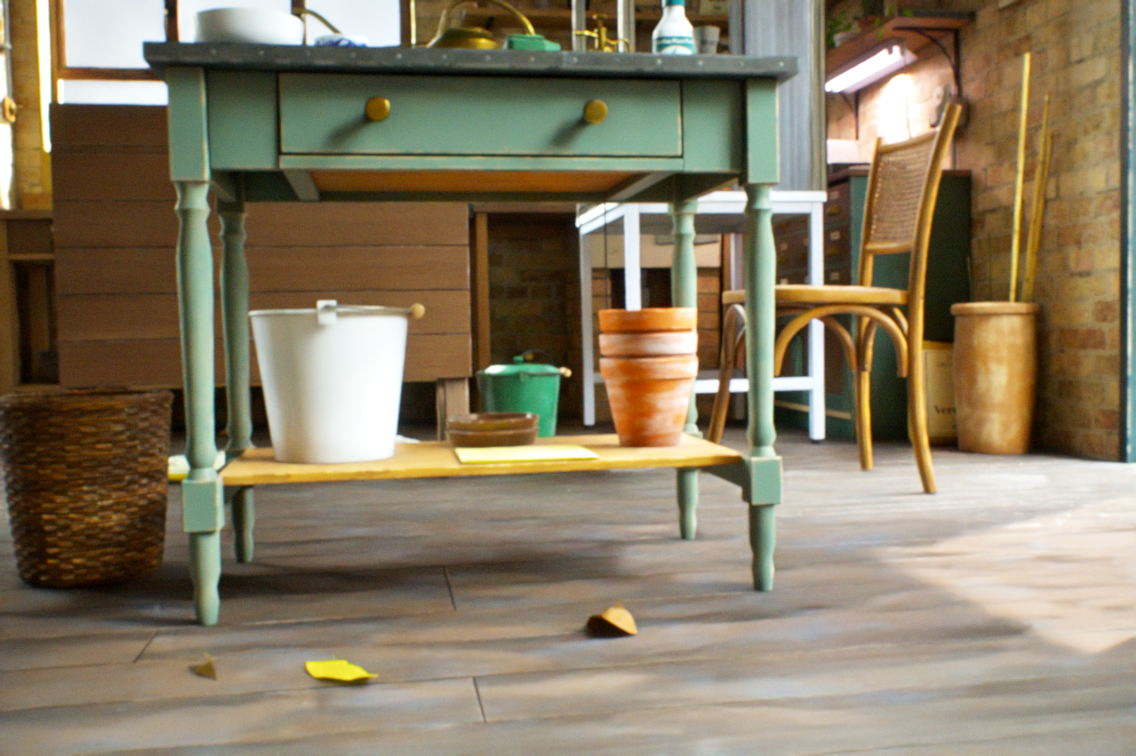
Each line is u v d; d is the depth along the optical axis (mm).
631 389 1753
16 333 4222
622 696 1181
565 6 5038
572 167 1561
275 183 1882
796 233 4116
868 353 2840
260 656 1351
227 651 1375
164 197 2760
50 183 4684
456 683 1234
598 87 1561
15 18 4642
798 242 4099
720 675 1245
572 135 1557
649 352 1734
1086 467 2915
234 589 1709
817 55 3524
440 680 1246
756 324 1609
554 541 2043
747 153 1591
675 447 1773
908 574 1723
